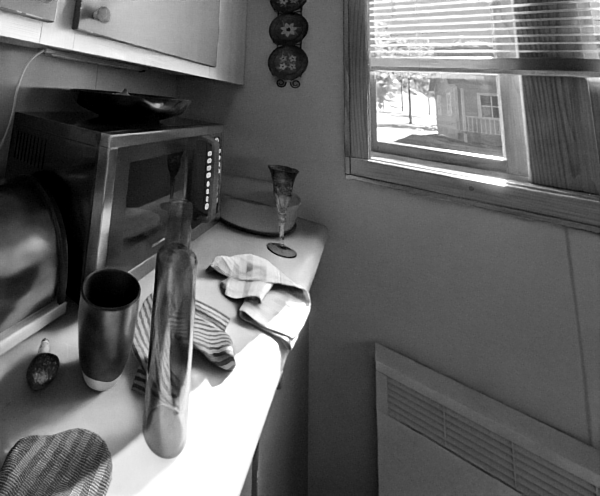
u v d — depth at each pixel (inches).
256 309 19.95
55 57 32.52
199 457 11.86
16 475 10.39
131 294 16.32
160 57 27.41
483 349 27.32
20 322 16.51
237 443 12.47
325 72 39.13
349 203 35.16
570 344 24.66
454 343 28.42
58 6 18.50
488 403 25.76
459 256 29.21
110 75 39.35
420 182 31.38
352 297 33.49
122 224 20.37
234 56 42.44
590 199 25.31
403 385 27.85
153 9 25.39
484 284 27.95
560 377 24.67
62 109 33.12
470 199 29.07
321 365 34.07
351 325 33.12
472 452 24.75
